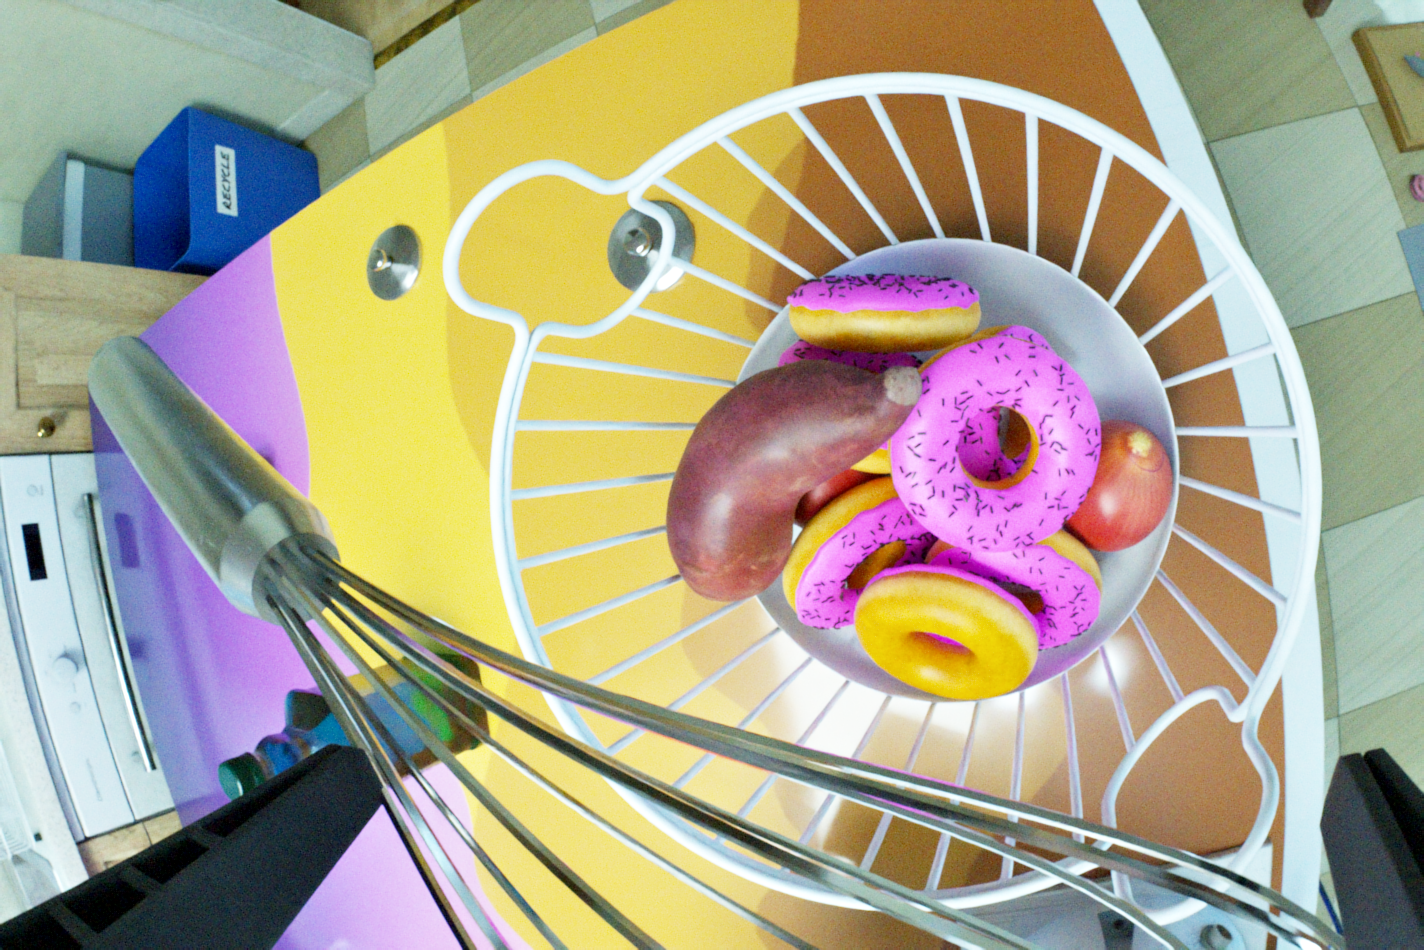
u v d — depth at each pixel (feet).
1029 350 1.131
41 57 3.296
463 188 2.054
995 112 1.506
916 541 1.428
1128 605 1.329
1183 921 1.244
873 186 1.621
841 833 1.685
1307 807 1.252
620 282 1.847
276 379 2.398
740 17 1.723
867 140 1.621
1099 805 1.450
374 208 2.197
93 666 3.085
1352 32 2.746
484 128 2.025
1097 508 1.233
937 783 0.225
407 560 2.167
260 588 0.333
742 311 1.748
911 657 1.410
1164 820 1.388
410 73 5.164
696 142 0.905
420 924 2.267
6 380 2.976
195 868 0.174
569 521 1.940
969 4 1.508
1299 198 3.009
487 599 2.053
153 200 4.836
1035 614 1.375
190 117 4.349
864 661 1.585
